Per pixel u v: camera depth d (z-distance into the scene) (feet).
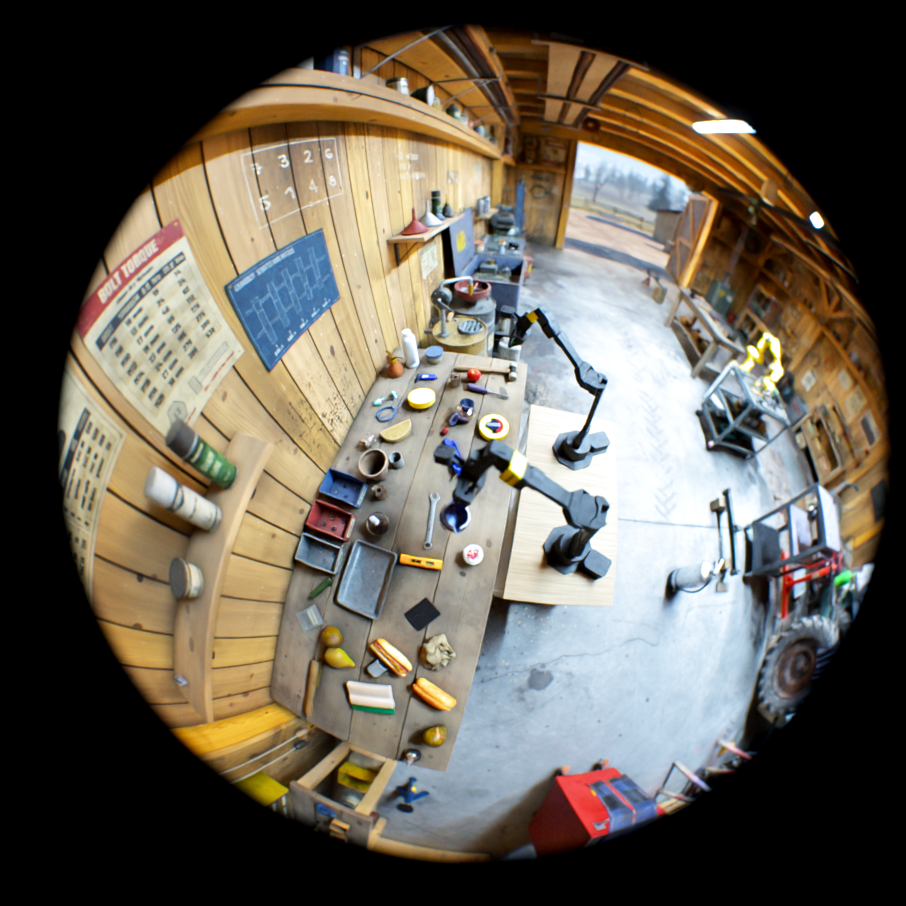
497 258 7.321
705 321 7.244
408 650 2.115
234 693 0.902
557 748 2.630
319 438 2.921
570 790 1.304
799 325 6.260
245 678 1.179
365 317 3.306
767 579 3.881
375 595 2.415
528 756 2.564
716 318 6.952
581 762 2.232
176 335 0.774
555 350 8.886
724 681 2.514
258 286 1.388
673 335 10.560
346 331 2.966
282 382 2.094
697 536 5.234
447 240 5.536
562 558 2.941
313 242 1.775
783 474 6.063
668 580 4.646
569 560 2.863
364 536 2.782
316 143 0.922
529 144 9.418
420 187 3.223
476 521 2.927
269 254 1.343
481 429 3.471
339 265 2.345
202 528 1.119
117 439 0.406
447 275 6.380
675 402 7.843
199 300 0.869
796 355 7.322
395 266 3.621
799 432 7.609
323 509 2.909
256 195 0.828
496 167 7.223
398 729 1.522
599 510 1.988
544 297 11.187
